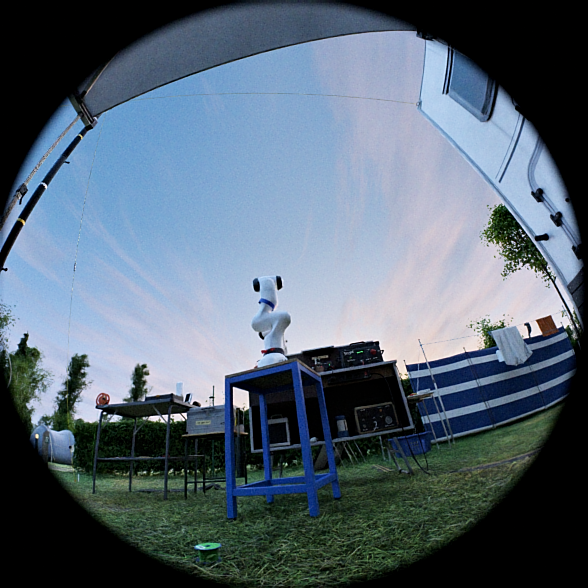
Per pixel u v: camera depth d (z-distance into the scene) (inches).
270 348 56.13
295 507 43.80
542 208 44.11
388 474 64.71
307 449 39.23
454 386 147.23
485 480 33.84
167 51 51.54
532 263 199.61
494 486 27.80
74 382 1728.88
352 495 47.46
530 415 138.04
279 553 21.20
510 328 143.40
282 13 50.83
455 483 39.22
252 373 49.33
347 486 59.09
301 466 151.25
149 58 51.44
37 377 1313.19
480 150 58.48
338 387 86.78
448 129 69.05
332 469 48.58
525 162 45.27
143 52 49.74
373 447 151.34
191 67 56.77
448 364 154.16
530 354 134.11
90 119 56.72
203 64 57.04
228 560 20.95
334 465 48.82
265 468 53.45
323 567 17.73
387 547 19.84
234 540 27.58
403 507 30.95
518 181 48.96
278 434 70.83
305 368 50.57
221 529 33.22
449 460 64.05
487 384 142.72
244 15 49.36
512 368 144.37
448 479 41.39
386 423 67.13
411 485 46.23
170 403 79.59
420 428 153.02
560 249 41.53
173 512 46.00
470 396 142.07
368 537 24.24
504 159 51.26
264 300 63.00
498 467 40.95
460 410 139.68
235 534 31.30
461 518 20.94
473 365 150.12
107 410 82.45
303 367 49.57
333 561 18.55
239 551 22.73
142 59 51.04
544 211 43.76
